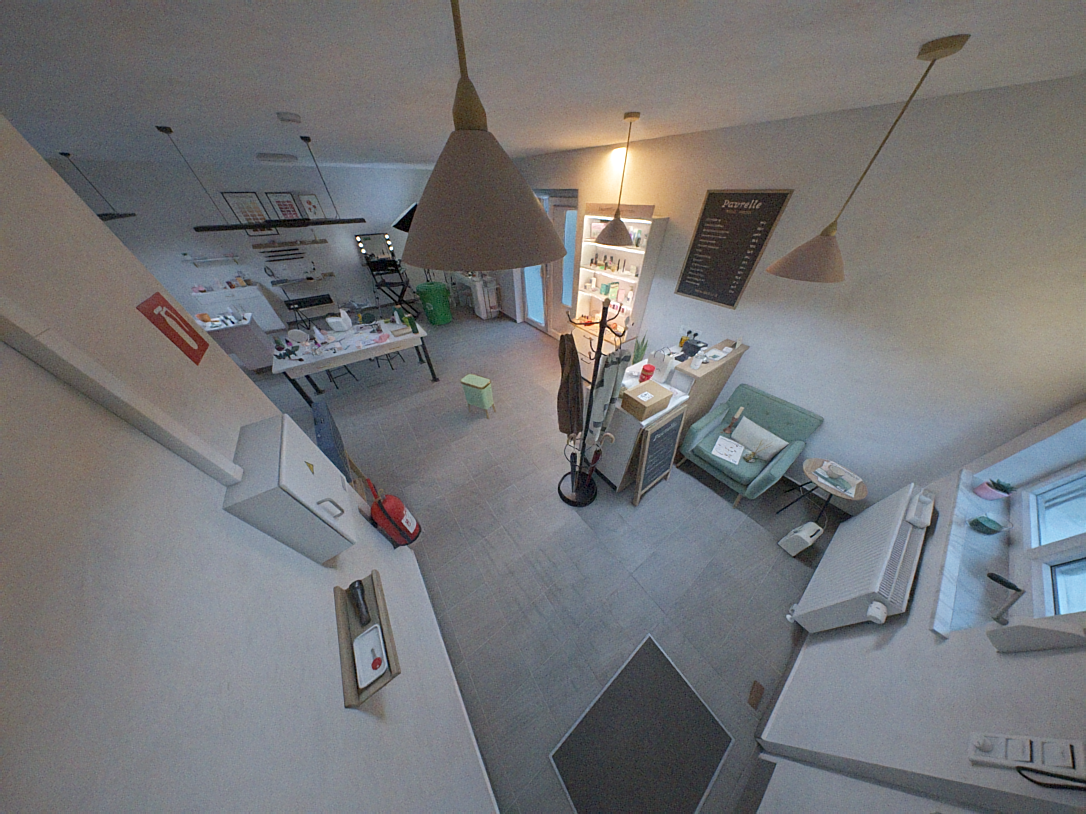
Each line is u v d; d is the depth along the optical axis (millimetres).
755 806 1107
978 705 756
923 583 1216
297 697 493
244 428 712
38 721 237
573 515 2253
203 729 343
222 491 555
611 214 2551
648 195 2447
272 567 587
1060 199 1130
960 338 1453
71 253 484
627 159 2469
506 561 1977
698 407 2424
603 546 2056
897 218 1460
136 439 437
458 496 2398
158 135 1999
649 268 2593
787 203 1761
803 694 1297
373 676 659
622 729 1357
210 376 697
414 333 3292
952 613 1008
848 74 1000
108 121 1594
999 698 733
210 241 4342
